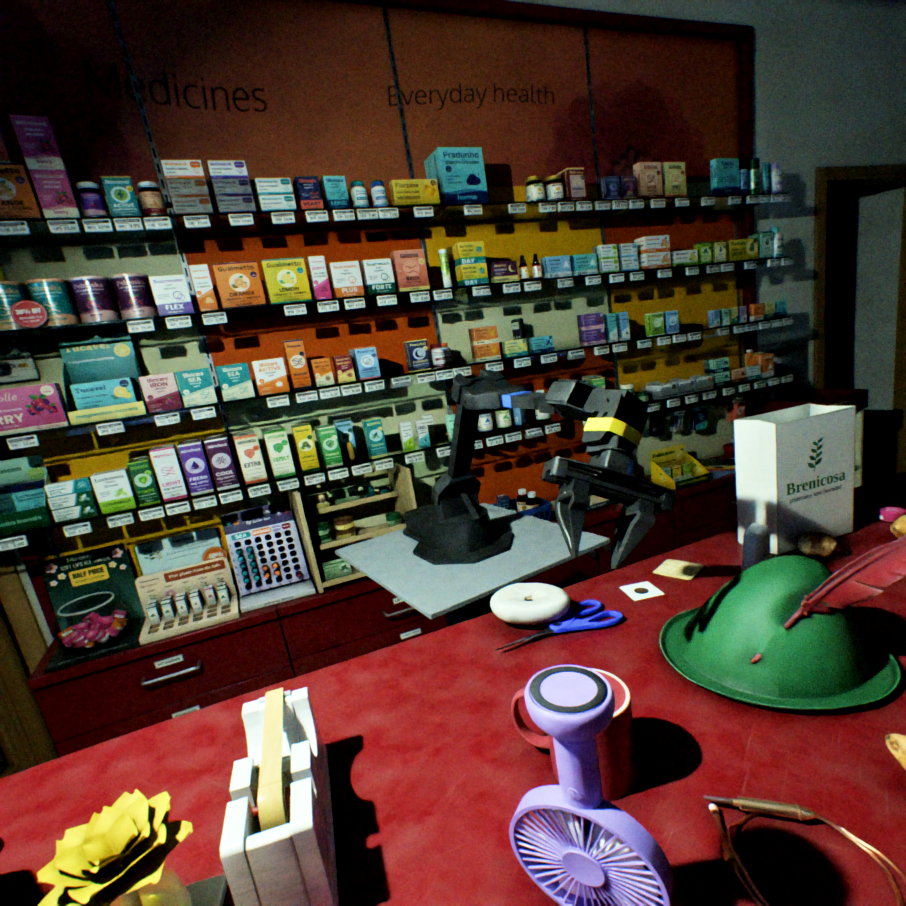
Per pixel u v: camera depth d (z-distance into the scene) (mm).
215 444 1663
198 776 588
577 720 333
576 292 2344
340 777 559
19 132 1368
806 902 390
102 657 1579
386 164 1949
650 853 354
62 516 1538
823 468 909
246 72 1735
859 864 411
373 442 1860
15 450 1658
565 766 363
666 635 721
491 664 721
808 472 899
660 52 2312
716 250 2311
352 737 616
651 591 853
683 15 2319
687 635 683
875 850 417
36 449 1680
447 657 751
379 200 1736
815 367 3004
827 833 435
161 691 1662
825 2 2606
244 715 540
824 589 585
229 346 1847
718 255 2320
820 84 2683
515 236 2190
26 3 1515
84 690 1578
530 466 2395
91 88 1592
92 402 1525
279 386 1708
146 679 1640
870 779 477
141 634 1649
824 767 494
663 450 2520
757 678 593
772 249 2435
